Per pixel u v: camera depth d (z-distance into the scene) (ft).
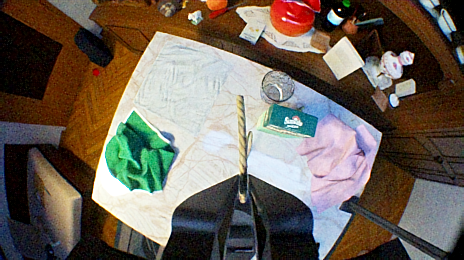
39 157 2.854
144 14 2.174
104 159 1.525
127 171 1.472
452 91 0.714
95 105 4.379
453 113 0.729
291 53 2.018
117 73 4.371
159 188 1.529
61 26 2.706
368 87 1.932
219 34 2.082
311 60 1.999
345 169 1.365
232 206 0.366
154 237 1.537
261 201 0.260
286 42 2.027
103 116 4.342
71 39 3.286
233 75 1.556
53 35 2.602
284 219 0.203
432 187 2.536
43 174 2.661
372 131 1.448
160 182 1.505
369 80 1.933
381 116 1.903
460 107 0.592
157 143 1.516
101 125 4.336
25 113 2.567
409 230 2.788
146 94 1.595
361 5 1.554
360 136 1.449
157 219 1.543
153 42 1.622
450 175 1.416
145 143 1.571
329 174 1.378
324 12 1.838
